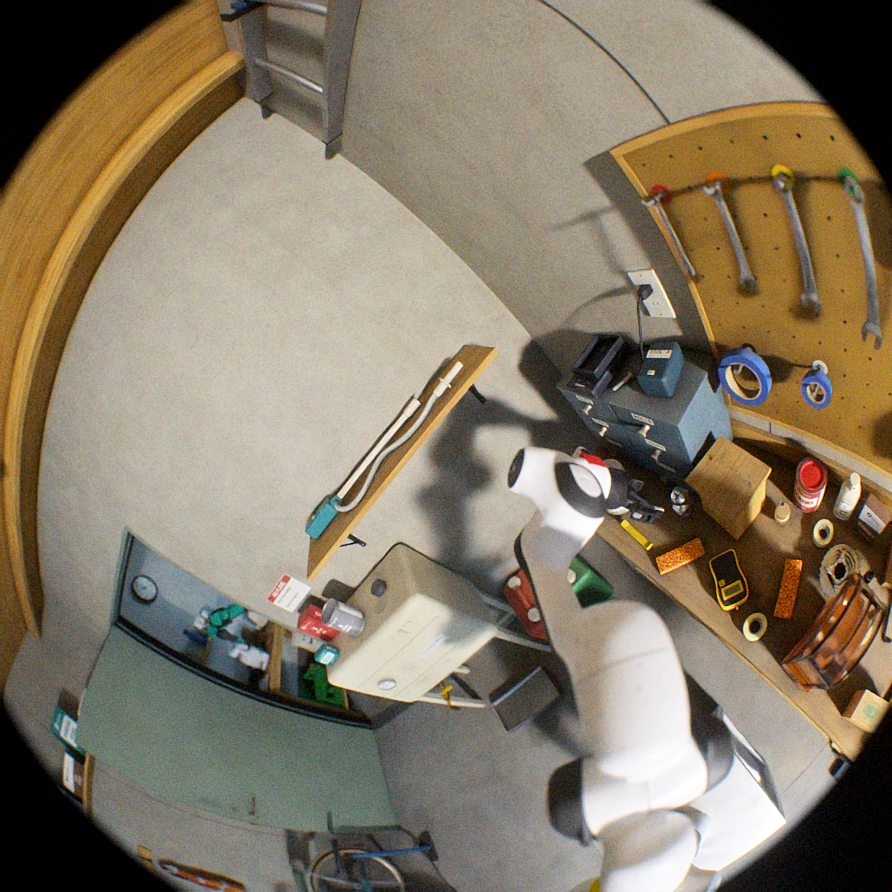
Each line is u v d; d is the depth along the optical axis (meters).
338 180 0.804
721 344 0.439
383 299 1.001
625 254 0.494
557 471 0.460
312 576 0.953
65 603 0.763
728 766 0.101
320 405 1.048
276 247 0.826
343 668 1.018
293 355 0.966
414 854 0.815
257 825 0.724
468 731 1.399
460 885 0.515
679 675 0.186
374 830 0.936
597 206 0.437
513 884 0.433
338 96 0.411
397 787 1.323
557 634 0.321
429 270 1.012
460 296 1.075
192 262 0.733
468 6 0.126
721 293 0.353
